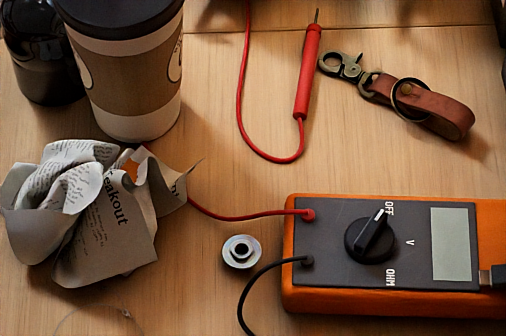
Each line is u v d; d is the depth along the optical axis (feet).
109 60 2.883
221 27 3.404
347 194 2.982
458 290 2.814
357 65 3.288
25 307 2.927
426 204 2.942
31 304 2.931
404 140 3.177
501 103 3.238
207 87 3.287
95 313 2.914
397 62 3.322
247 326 2.887
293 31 3.393
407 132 3.192
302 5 3.444
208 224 3.046
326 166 3.137
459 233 2.893
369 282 2.826
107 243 2.896
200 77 3.307
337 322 2.888
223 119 3.227
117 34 2.790
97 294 2.942
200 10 3.441
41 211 2.876
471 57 3.327
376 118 3.219
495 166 3.127
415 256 2.862
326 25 3.401
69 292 2.947
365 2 3.445
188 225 3.046
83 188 2.879
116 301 2.931
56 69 3.141
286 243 2.904
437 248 2.872
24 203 2.992
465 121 3.124
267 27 3.401
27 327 2.897
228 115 3.234
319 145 3.174
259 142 3.183
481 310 2.831
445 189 3.091
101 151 3.043
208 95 3.272
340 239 2.892
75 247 2.910
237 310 2.874
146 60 2.901
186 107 3.251
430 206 2.938
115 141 3.194
